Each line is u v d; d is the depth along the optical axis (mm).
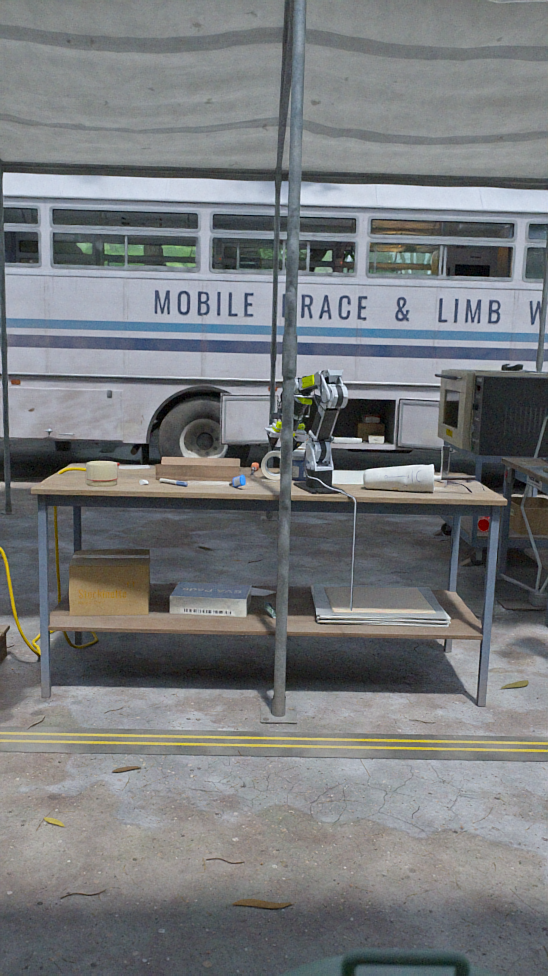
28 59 4846
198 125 5444
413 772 2657
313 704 3144
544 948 1885
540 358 6321
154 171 6130
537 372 5399
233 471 3216
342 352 7556
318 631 3108
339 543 5764
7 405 6335
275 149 5851
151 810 2397
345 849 2236
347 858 2197
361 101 5180
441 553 5562
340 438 7771
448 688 3330
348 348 7551
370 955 868
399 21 4487
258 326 7506
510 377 5023
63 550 5361
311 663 3552
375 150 5750
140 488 3021
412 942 1891
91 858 2167
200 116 5347
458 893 2068
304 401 3157
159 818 2358
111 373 7557
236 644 3753
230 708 3089
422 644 3822
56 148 5817
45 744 2759
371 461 10075
